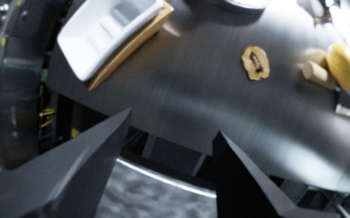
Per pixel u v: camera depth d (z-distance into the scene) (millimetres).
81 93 166
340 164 126
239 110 145
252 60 129
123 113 60
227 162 61
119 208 267
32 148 711
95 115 1054
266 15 113
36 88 644
